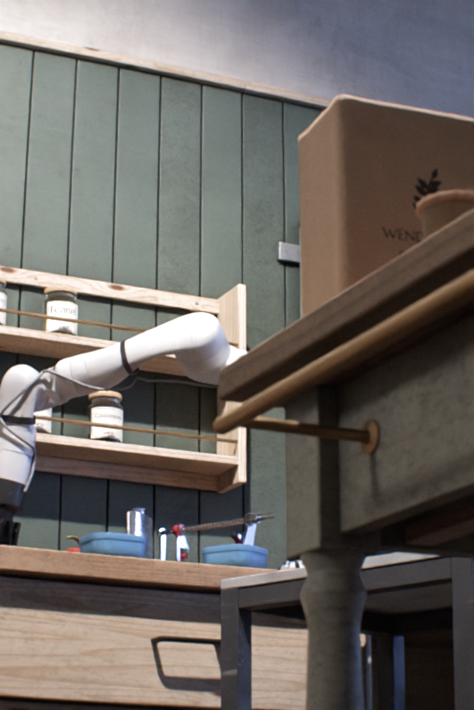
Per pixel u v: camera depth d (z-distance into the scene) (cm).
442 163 135.5
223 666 237.3
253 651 259.8
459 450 114.4
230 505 320.1
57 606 247.4
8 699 256.9
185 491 316.7
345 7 374.3
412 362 122.0
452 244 105.6
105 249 324.0
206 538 315.8
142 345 271.5
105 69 336.0
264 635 261.5
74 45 332.7
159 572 253.3
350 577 128.8
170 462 309.7
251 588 237.5
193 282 330.8
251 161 345.5
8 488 270.4
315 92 363.0
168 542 312.0
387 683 265.2
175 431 319.4
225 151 343.3
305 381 110.2
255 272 338.0
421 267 108.8
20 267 314.9
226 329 325.4
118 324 320.6
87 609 249.5
